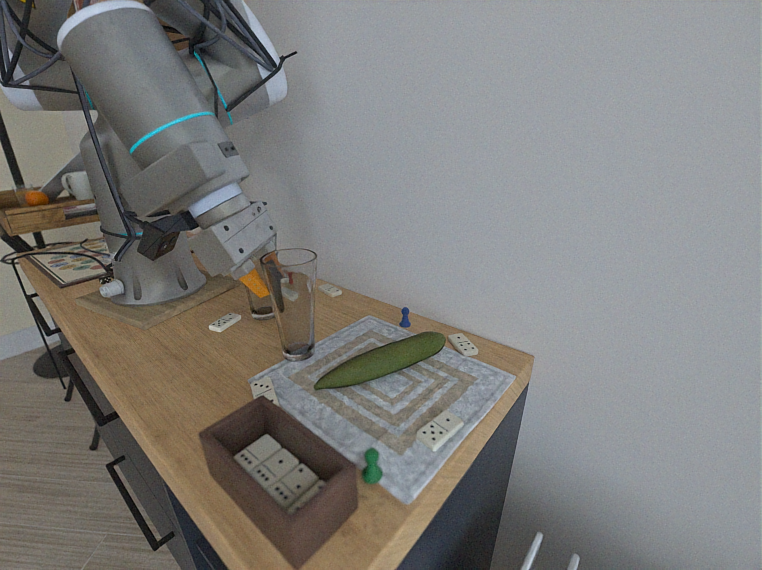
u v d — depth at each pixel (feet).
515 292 1.578
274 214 2.574
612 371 1.411
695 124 1.040
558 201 1.355
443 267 1.783
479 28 1.344
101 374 1.476
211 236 1.192
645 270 1.238
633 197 1.198
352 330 1.784
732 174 1.020
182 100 1.144
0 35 1.288
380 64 1.663
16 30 1.260
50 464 3.883
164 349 1.652
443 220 1.702
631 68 1.096
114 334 1.774
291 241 2.539
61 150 5.720
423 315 1.961
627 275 1.279
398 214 1.863
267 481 0.973
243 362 1.560
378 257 2.045
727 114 0.988
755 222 1.018
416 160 1.697
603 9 1.094
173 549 2.510
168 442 1.151
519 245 1.504
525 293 1.550
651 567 1.539
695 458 1.304
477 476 1.352
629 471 1.482
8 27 1.324
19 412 4.619
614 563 1.654
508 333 1.661
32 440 4.190
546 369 1.592
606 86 1.152
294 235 2.495
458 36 1.402
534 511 1.873
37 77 1.486
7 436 4.234
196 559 1.977
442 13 1.413
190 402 1.326
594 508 1.639
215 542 0.930
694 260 1.140
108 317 1.939
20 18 1.306
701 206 1.089
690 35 0.987
